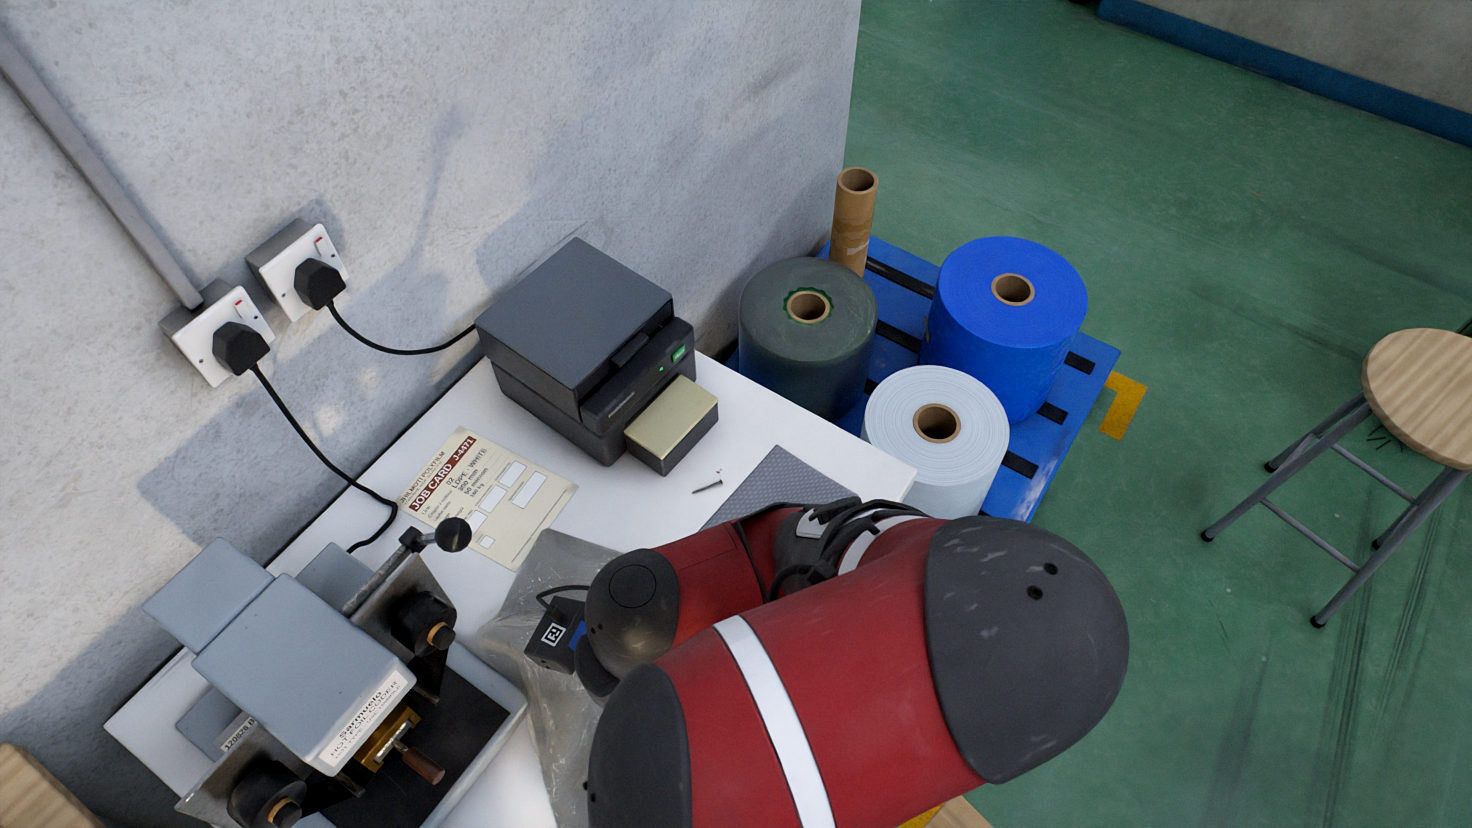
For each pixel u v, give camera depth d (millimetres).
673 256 1853
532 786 1052
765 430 1333
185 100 851
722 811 327
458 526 848
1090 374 2225
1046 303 1952
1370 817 1796
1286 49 3041
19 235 783
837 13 1972
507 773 1059
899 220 2708
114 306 886
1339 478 2233
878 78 3088
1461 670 1967
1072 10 3335
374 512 1247
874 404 1798
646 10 1393
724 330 2272
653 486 1278
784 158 2094
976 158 2869
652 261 1787
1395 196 2805
